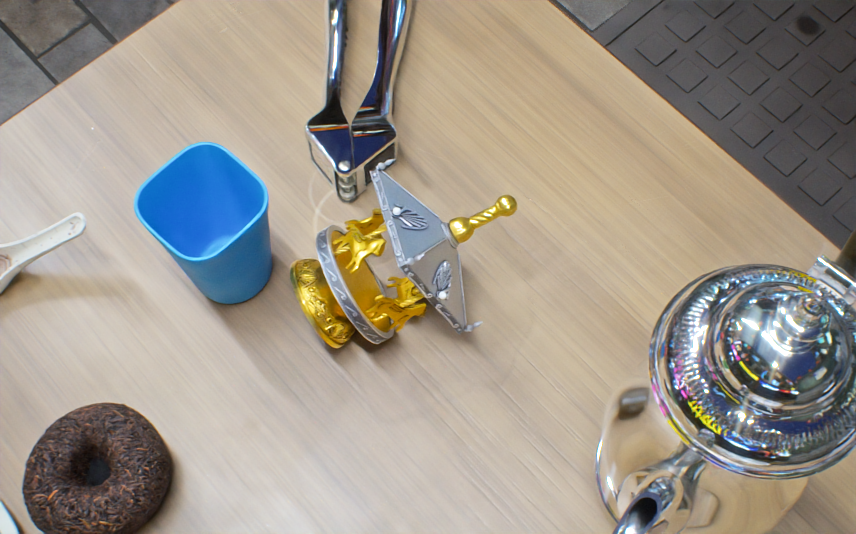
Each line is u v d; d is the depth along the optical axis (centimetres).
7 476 67.5
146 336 70.8
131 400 69.2
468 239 66.5
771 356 43.1
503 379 69.2
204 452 67.8
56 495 62.5
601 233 72.9
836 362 43.3
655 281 71.4
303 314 71.2
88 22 171.8
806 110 162.7
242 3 80.6
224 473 67.3
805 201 157.0
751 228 72.7
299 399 69.0
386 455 67.5
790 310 41.8
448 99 77.1
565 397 68.6
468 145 75.6
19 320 71.5
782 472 45.4
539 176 74.6
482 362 69.6
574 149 75.3
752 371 43.4
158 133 76.6
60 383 69.8
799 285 44.9
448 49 78.7
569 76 77.6
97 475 65.7
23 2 173.1
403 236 63.2
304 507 66.4
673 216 73.2
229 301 70.4
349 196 73.4
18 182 75.4
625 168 74.7
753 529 55.5
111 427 64.0
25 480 63.6
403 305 65.3
